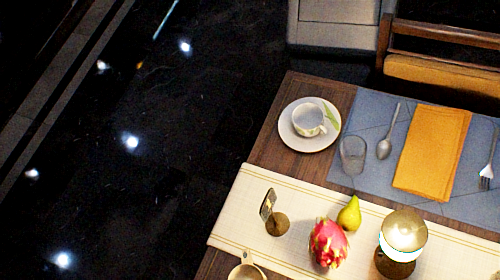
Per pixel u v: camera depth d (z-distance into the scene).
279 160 1.223
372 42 1.447
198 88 2.346
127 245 1.999
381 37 1.271
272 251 1.106
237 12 2.554
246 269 1.065
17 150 2.383
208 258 1.131
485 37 1.140
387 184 1.129
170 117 2.291
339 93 1.288
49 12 2.582
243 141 2.140
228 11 2.572
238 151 2.119
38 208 2.184
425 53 2.177
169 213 2.034
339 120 1.226
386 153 1.166
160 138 2.241
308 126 1.236
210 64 2.408
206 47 2.472
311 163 1.200
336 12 1.452
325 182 1.167
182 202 2.048
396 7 1.554
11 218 2.186
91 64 2.582
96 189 2.171
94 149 2.288
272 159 1.229
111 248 2.007
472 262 1.007
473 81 1.202
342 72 1.603
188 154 2.165
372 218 1.097
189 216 2.008
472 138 1.144
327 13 1.462
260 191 1.189
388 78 1.352
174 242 1.963
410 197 1.102
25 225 2.152
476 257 1.010
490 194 1.069
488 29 2.173
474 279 0.990
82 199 2.159
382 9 1.404
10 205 2.224
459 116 1.152
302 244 1.101
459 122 1.145
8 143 2.419
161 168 2.156
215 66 2.395
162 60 2.490
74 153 2.301
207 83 2.350
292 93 1.320
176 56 2.484
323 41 1.496
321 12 1.467
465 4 2.271
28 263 2.052
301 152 1.222
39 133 2.410
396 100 1.238
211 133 2.197
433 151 1.133
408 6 2.335
